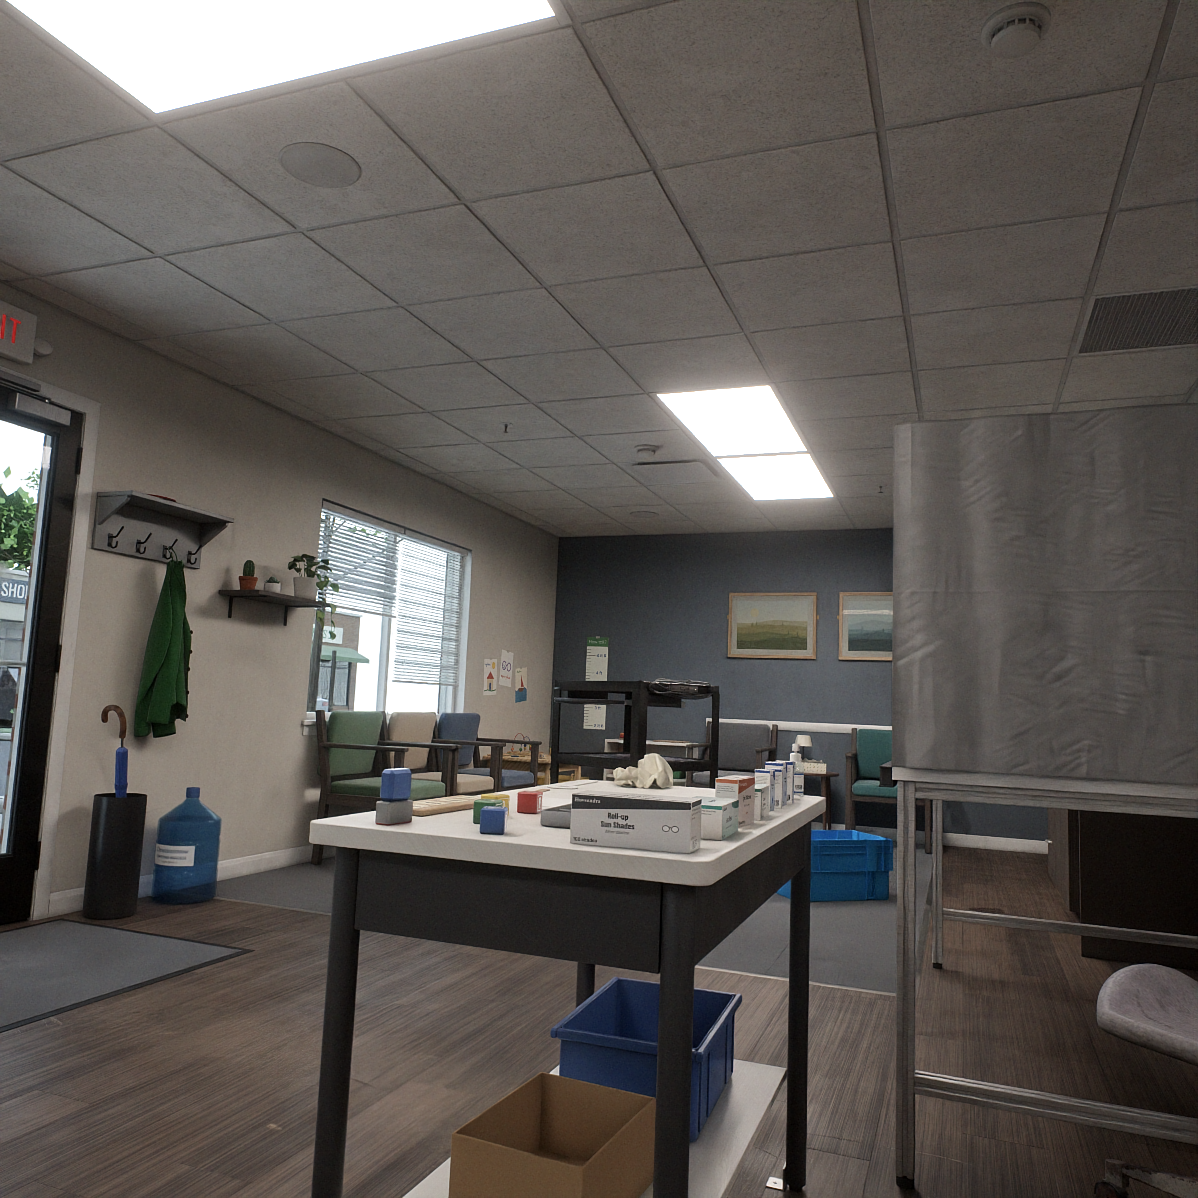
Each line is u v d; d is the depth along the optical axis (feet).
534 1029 8.966
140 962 10.562
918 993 10.676
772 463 19.058
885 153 8.458
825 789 23.321
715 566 26.501
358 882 4.148
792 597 25.584
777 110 7.890
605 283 11.254
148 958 10.731
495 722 24.484
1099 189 8.853
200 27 7.205
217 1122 6.758
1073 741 6.115
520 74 7.575
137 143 8.760
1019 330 12.092
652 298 11.611
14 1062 7.672
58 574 12.669
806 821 5.667
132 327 13.250
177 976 10.149
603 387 14.920
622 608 27.347
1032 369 13.406
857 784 22.590
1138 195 8.926
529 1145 4.887
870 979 11.165
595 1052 5.358
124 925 12.221
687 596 26.688
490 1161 4.177
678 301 11.665
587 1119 4.882
